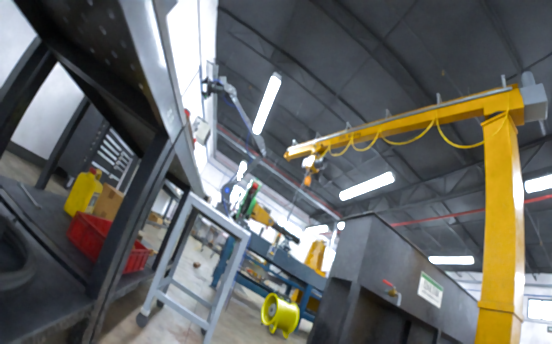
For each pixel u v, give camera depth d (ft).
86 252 2.423
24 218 1.827
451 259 22.011
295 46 15.325
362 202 28.717
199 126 24.167
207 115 27.510
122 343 2.455
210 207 3.951
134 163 6.415
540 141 8.850
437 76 11.168
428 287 5.102
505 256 4.225
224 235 40.341
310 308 15.657
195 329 4.647
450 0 7.801
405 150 17.738
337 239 47.986
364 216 5.155
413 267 5.020
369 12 10.735
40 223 2.048
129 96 2.344
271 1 13.113
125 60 1.905
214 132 30.921
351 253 5.031
